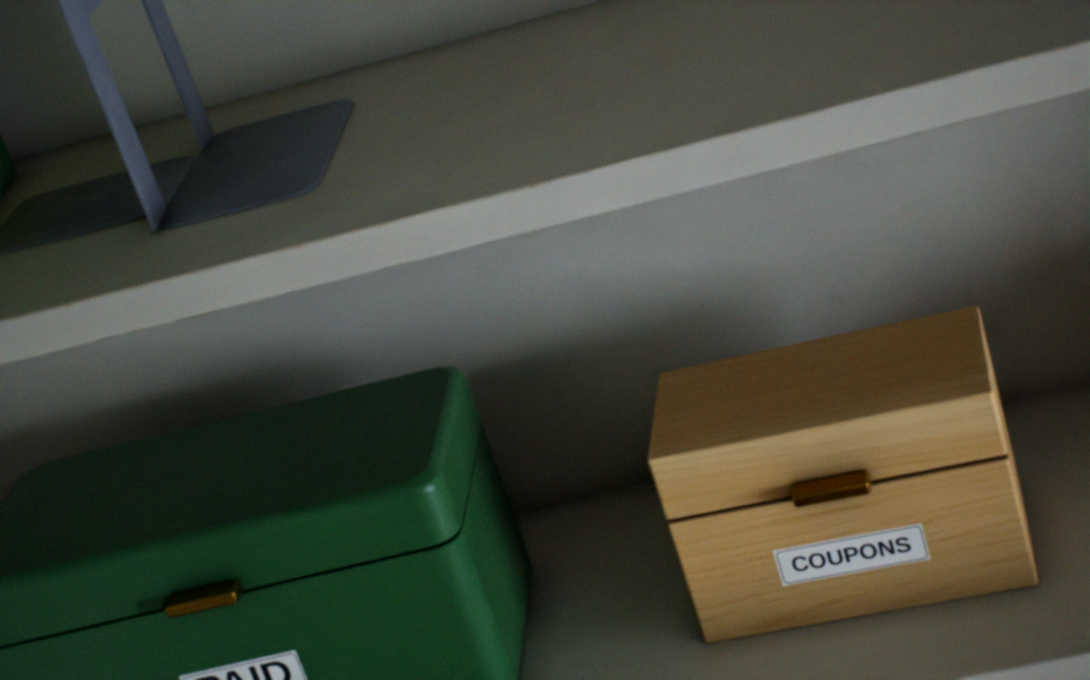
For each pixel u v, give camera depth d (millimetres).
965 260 1084
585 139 853
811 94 820
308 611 978
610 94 896
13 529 1031
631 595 1054
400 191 863
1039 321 1096
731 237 1086
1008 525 945
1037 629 929
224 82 1066
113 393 1152
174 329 1132
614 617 1040
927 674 923
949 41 827
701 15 960
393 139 930
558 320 1114
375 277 1110
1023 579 958
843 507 951
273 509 965
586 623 1043
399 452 979
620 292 1104
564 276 1102
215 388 1146
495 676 990
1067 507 1009
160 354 1139
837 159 1063
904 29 856
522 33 1022
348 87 1028
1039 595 952
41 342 868
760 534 963
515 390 1135
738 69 874
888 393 942
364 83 1026
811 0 930
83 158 1054
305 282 848
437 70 1008
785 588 975
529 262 1100
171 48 988
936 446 931
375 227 835
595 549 1105
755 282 1097
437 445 975
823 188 1071
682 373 1022
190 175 967
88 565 976
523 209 827
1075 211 1068
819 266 1090
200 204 922
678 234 1087
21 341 869
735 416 965
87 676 1002
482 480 1031
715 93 856
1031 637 925
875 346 987
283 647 988
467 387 1047
